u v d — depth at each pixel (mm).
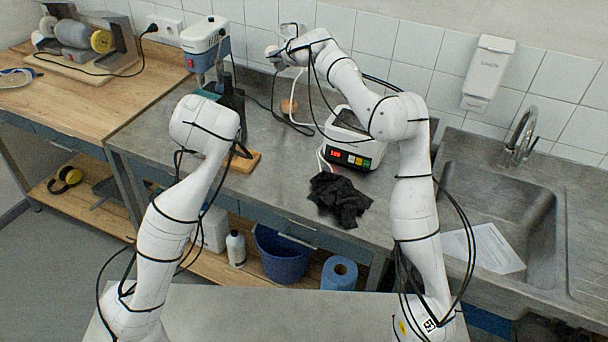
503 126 1448
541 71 1283
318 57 918
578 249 1226
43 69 1873
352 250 1325
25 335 1879
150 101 1712
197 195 719
